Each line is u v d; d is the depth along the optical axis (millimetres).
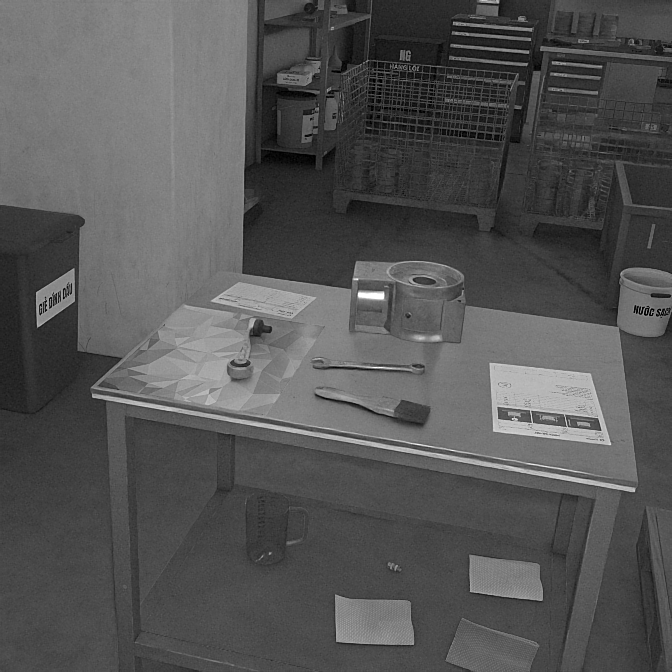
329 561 2263
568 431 1666
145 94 3156
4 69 3245
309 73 6617
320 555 2282
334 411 1684
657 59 7325
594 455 1593
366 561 2271
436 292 1947
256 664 1933
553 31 7894
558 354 1980
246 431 1692
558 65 7546
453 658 1968
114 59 3134
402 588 2185
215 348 1904
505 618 2109
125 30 3086
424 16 8738
